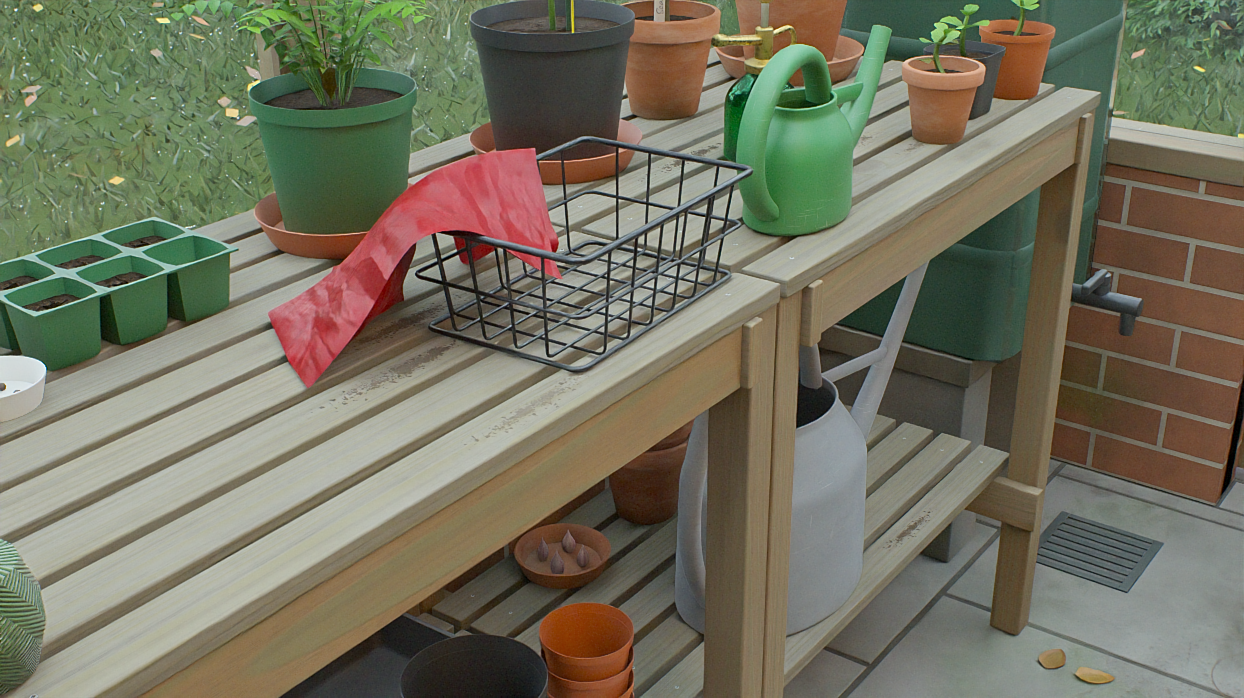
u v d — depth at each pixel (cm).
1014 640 212.7
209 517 92.1
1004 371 240.2
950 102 159.5
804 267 129.6
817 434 164.8
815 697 201.4
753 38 151.7
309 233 133.2
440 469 97.4
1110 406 251.3
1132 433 250.6
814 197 135.3
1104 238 241.5
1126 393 248.7
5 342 114.9
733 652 140.1
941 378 218.0
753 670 142.3
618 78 150.9
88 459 99.1
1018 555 208.3
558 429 104.6
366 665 164.3
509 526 103.0
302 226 133.1
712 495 134.7
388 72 138.4
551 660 136.9
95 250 122.9
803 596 167.3
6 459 99.2
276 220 139.9
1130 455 252.2
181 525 91.3
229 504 93.6
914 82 159.6
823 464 164.6
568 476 107.5
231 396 107.5
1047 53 177.9
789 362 132.3
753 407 128.8
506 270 109.0
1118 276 242.4
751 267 129.7
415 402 106.4
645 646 167.4
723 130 169.8
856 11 206.0
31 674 77.4
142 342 117.8
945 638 213.3
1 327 114.2
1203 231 231.3
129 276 118.4
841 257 134.4
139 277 118.2
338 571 89.3
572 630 142.9
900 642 212.6
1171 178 231.5
